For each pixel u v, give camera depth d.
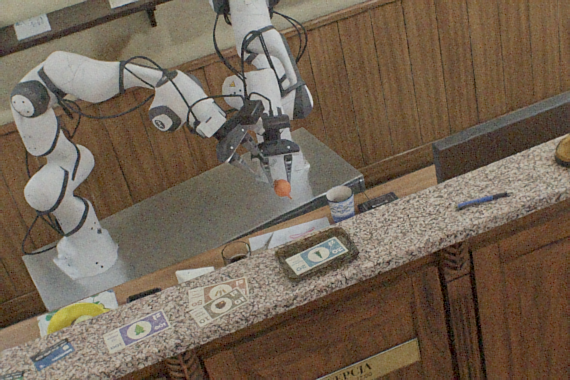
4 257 3.711
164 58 3.546
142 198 3.793
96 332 2.013
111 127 3.592
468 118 4.159
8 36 3.201
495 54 4.038
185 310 2.014
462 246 2.163
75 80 2.460
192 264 2.700
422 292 2.226
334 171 3.143
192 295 2.049
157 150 3.708
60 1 3.305
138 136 3.650
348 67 3.819
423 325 2.283
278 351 2.162
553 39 4.104
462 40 3.944
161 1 3.222
